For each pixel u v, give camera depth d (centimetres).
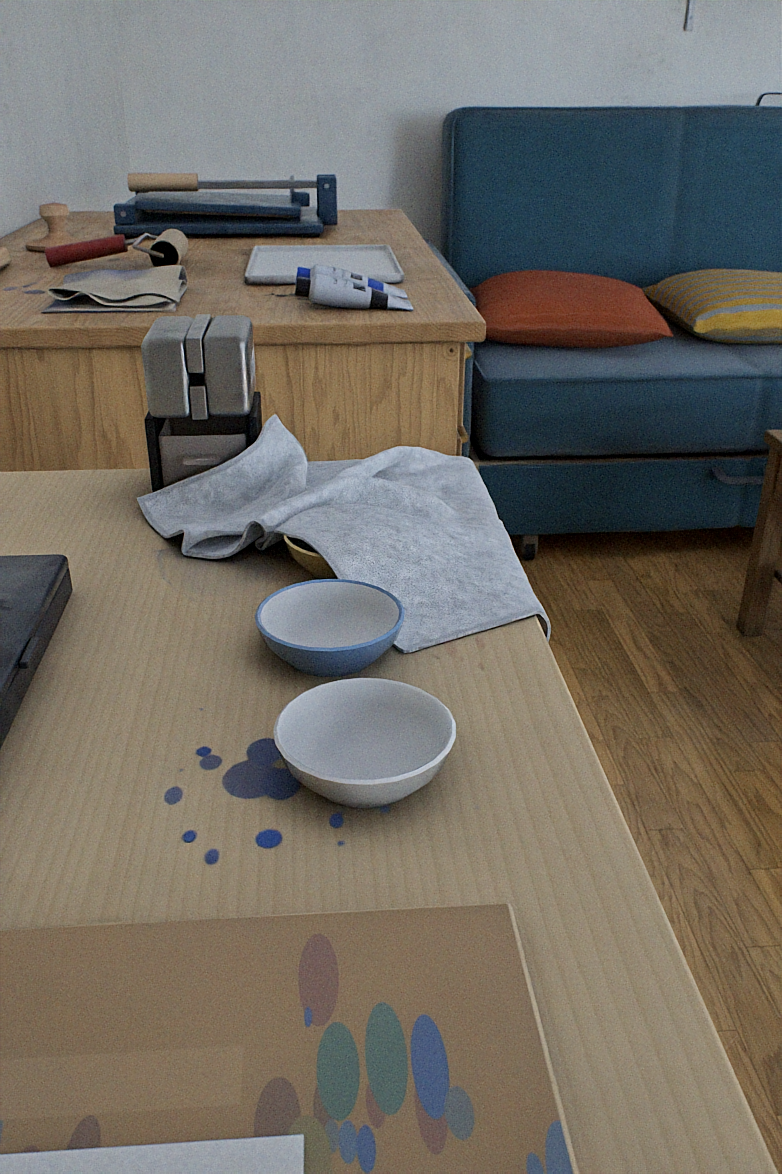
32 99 175.5
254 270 124.2
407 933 32.0
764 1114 107.2
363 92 266.1
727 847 144.7
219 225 151.5
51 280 120.0
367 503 63.2
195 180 159.0
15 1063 27.8
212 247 144.3
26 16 173.3
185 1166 25.0
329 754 41.4
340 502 62.5
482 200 258.0
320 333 99.5
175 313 103.0
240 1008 29.4
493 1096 26.9
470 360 211.0
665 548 237.7
